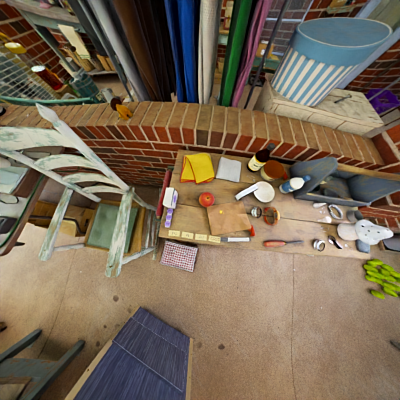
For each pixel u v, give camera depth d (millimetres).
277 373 794
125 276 1031
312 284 1007
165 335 761
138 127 463
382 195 369
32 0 1309
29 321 880
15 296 936
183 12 253
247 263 1078
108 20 277
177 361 607
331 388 773
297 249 420
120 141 566
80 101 594
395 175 313
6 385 647
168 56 543
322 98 393
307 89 365
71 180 573
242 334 892
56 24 1328
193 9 253
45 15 1282
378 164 415
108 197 1268
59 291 959
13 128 287
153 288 1006
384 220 1065
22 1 1270
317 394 762
